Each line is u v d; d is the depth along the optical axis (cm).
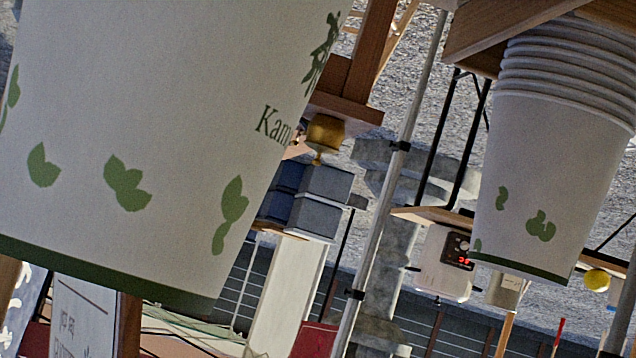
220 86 26.8
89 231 26.4
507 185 67.5
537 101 67.1
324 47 28.9
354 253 2286.5
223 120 27.0
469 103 579.8
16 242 26.9
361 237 1787.4
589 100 66.6
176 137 26.6
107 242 26.5
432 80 554.4
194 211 27.1
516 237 66.9
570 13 67.5
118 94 26.4
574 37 67.2
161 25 26.3
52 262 26.5
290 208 1059.0
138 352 45.7
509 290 410.4
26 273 543.6
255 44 27.0
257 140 27.8
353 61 193.3
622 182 666.8
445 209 391.3
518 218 67.0
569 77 66.5
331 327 387.9
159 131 26.5
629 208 750.0
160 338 1169.5
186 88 26.5
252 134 27.6
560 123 66.6
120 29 26.4
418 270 403.6
